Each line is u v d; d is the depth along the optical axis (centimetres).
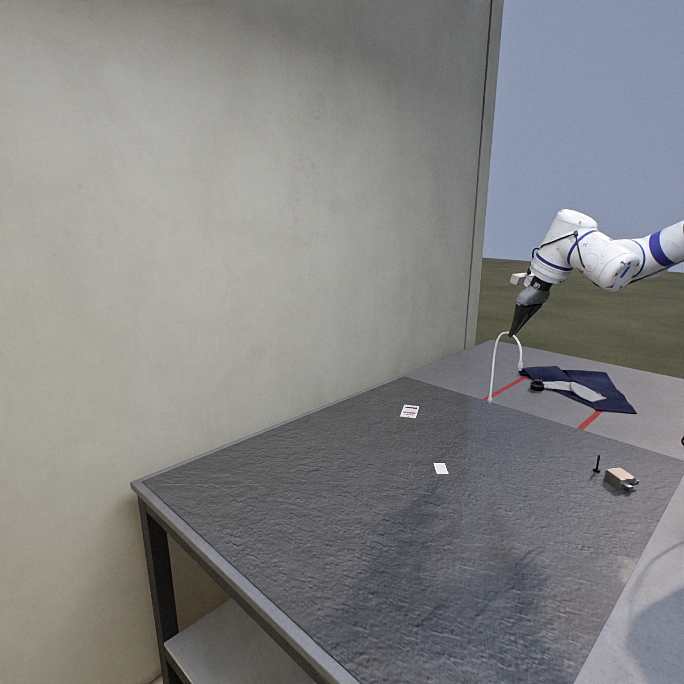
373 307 189.4
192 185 123.3
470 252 239.2
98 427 117.4
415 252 203.6
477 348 234.0
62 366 108.6
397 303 201.0
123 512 126.7
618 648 74.8
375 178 175.4
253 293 144.4
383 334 197.9
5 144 93.1
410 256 201.4
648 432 146.7
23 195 96.9
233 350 143.0
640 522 104.4
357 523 104.0
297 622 79.2
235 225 135.2
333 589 86.0
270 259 146.7
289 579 88.3
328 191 159.2
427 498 113.0
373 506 109.9
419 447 137.0
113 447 121.2
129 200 112.4
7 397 101.7
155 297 121.8
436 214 209.9
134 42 106.7
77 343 110.0
